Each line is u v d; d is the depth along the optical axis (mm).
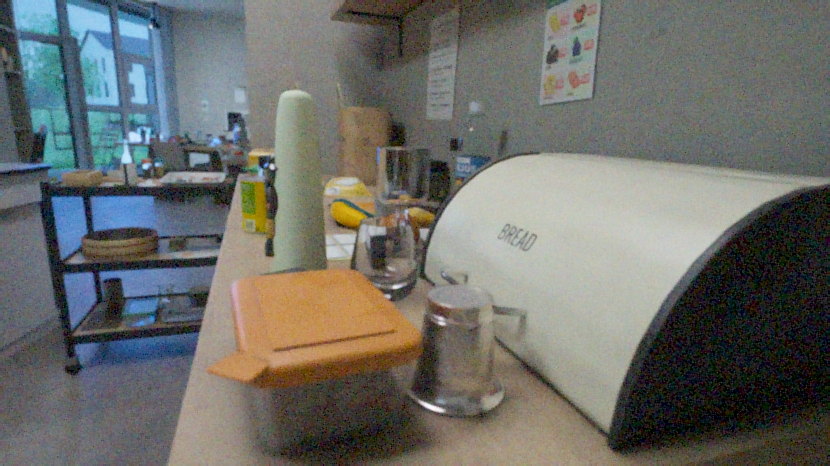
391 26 1793
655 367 299
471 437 316
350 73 1888
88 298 2751
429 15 1414
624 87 688
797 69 469
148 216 5066
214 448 293
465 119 1204
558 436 321
